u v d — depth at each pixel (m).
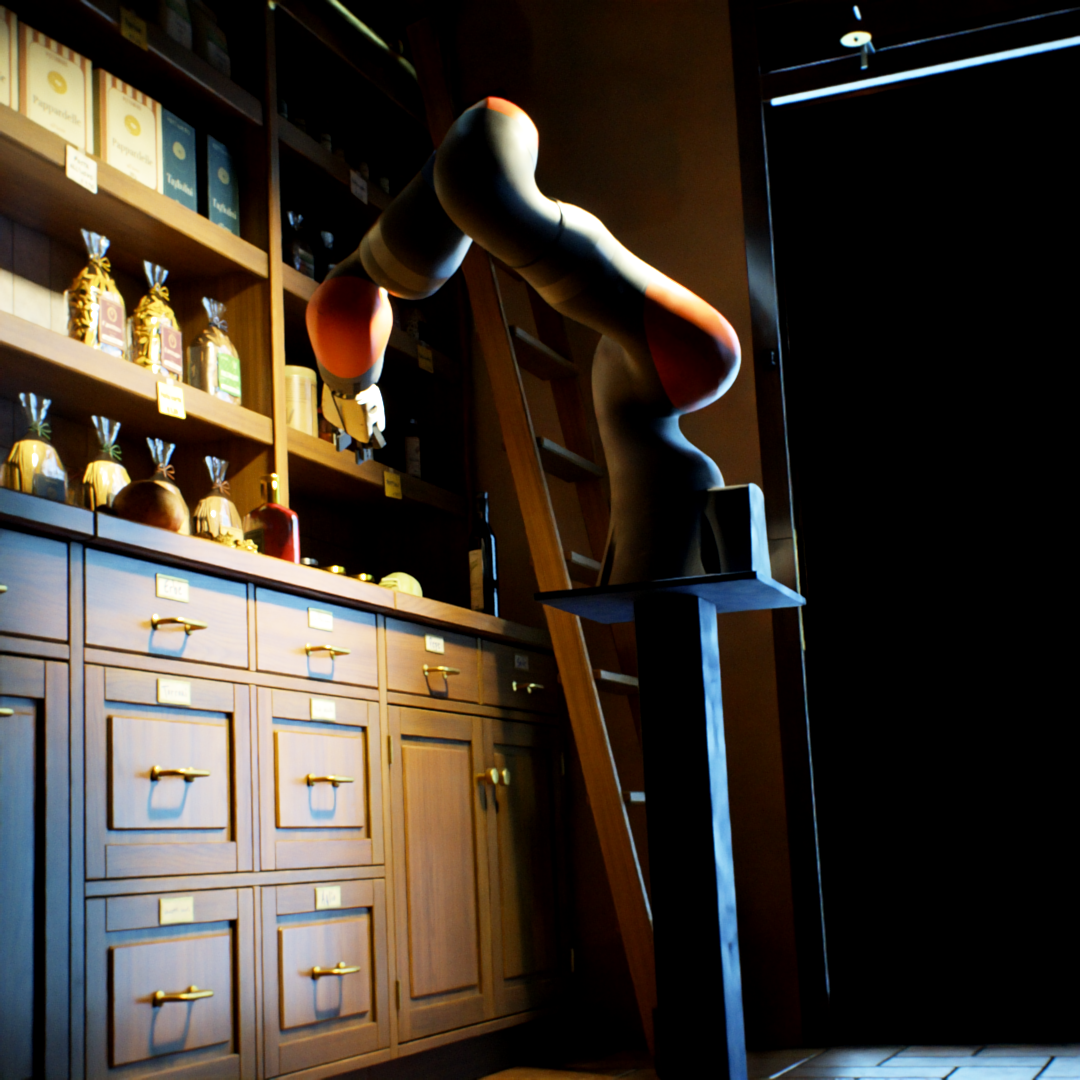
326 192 3.884
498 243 2.541
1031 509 10.893
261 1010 2.728
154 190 3.078
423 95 3.858
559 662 3.560
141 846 2.485
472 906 3.492
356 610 3.163
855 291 11.488
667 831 2.614
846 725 11.111
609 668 4.084
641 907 3.428
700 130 4.194
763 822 3.907
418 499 3.942
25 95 2.864
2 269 3.084
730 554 2.634
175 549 2.589
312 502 4.028
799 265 11.647
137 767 2.501
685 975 2.575
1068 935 7.421
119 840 2.454
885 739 11.015
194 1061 2.565
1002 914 9.645
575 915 4.030
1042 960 6.046
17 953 2.224
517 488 3.647
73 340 2.811
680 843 2.605
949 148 11.399
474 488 4.210
